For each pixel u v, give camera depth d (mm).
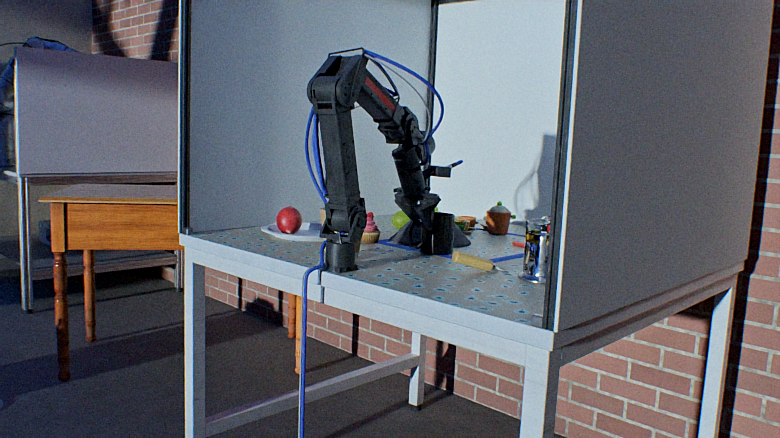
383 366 2322
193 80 1714
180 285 4127
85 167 3603
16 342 3043
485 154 2254
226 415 1869
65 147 3516
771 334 1819
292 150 1977
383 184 2280
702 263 1439
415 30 2305
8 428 2189
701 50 1285
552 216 975
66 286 2572
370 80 1347
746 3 1461
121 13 4682
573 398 2281
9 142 3874
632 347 2117
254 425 2313
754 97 1585
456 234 1724
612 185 1060
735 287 1712
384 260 1486
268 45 1870
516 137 2165
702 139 1346
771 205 1801
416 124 1483
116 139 3706
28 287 3491
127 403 2442
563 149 956
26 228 3449
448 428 2356
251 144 1869
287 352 3091
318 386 2115
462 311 1103
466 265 1394
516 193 2179
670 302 1366
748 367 1868
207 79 1743
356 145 2166
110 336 3199
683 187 1297
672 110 1209
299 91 1970
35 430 2186
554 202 972
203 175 1769
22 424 2224
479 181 2279
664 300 1311
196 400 1778
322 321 3248
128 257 3928
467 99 2291
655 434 2077
